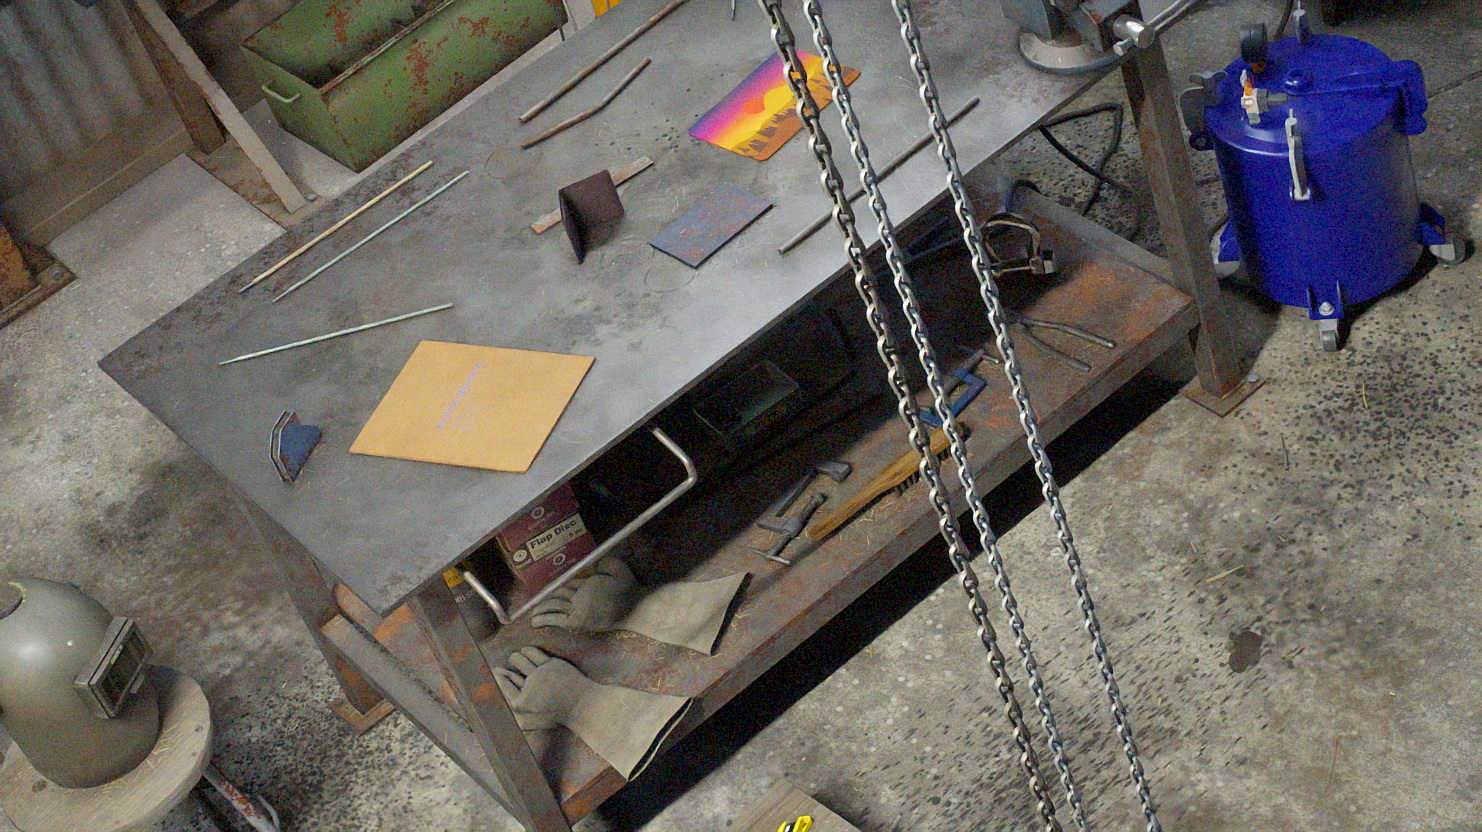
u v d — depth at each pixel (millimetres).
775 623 4318
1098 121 5364
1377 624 4309
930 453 2471
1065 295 4681
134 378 4237
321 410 4065
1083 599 2638
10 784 4189
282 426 3947
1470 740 4109
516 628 4458
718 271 4055
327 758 4690
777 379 4707
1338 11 5368
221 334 4259
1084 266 4721
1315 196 4588
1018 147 5371
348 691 4699
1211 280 4595
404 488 3895
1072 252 4754
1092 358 4555
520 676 4347
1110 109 5380
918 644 4527
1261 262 4757
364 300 4226
